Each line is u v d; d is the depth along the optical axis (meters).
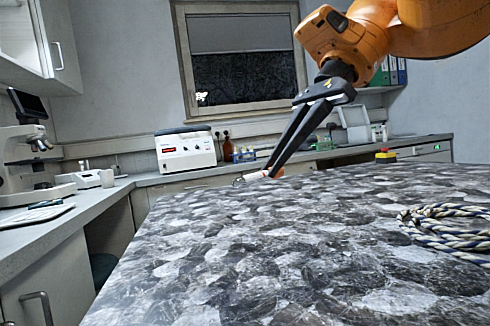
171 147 1.408
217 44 2.082
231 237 0.526
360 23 0.318
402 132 2.171
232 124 2.019
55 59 1.182
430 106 1.895
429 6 0.263
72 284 0.569
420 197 0.622
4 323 0.337
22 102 0.872
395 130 2.240
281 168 0.328
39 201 0.867
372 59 0.315
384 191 0.724
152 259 0.465
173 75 1.905
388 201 0.625
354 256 0.377
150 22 1.850
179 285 0.362
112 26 1.794
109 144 1.770
